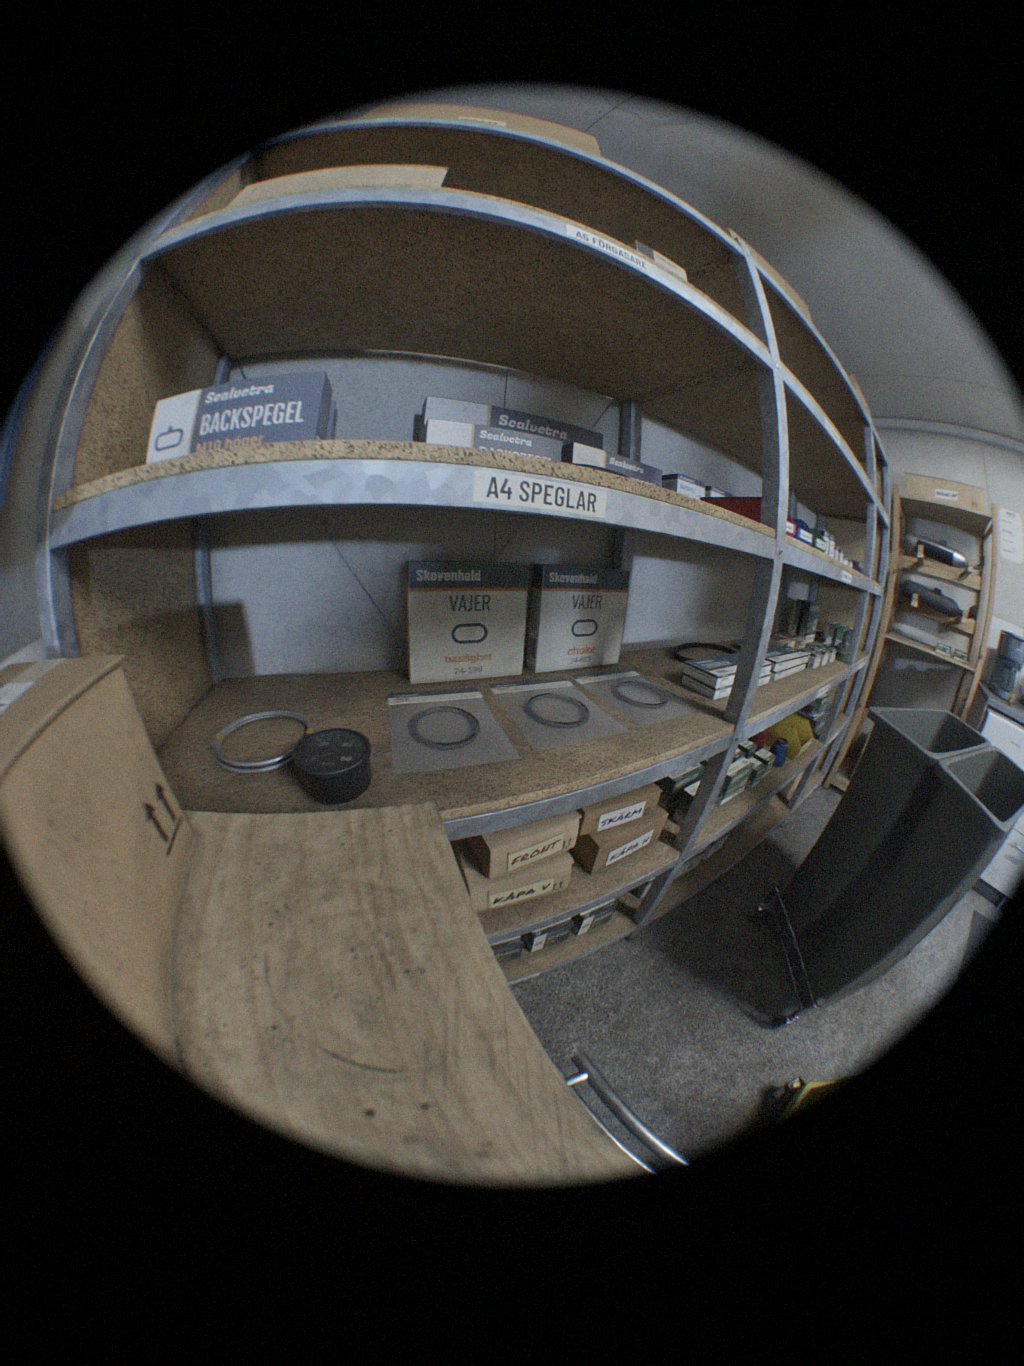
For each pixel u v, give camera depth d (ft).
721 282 1.351
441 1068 0.204
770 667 2.437
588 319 1.329
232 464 0.576
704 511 1.200
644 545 3.001
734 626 3.970
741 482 3.374
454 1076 0.191
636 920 2.445
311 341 1.352
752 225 0.971
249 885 0.468
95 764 0.233
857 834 1.516
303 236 0.465
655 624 3.324
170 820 0.432
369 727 1.574
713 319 0.963
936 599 2.634
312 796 1.040
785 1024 0.833
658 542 3.060
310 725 1.440
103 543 0.612
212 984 0.189
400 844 0.719
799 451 2.365
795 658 2.648
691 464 2.986
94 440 0.380
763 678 2.394
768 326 1.099
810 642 4.188
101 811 0.208
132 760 0.357
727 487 3.286
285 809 0.940
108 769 0.268
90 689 0.263
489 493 0.857
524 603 2.292
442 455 0.791
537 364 1.946
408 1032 0.266
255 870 0.514
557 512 0.950
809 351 1.704
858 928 0.964
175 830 0.437
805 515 4.284
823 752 4.519
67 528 0.315
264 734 1.343
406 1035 0.259
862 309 1.195
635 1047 1.250
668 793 2.539
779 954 1.814
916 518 3.270
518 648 2.369
